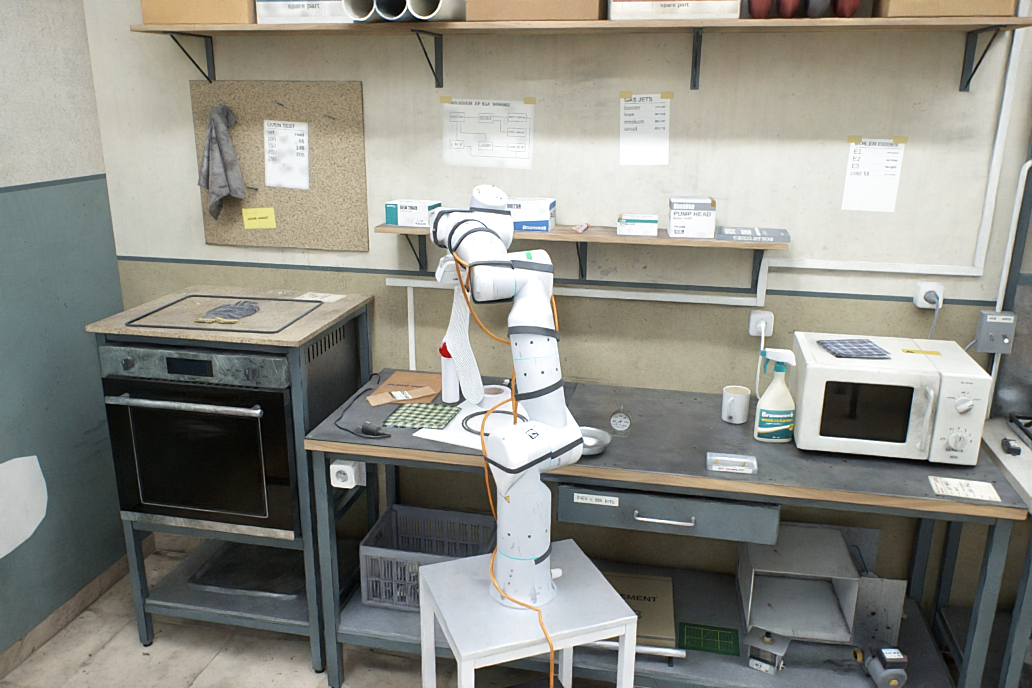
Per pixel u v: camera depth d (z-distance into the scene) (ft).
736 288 8.791
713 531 7.317
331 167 9.286
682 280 8.885
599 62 8.433
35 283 8.992
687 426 8.209
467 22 7.766
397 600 8.823
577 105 8.597
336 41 8.927
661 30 7.840
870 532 8.986
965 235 8.184
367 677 8.984
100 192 9.881
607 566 9.710
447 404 8.731
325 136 9.198
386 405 8.696
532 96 8.665
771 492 7.058
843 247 8.452
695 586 9.330
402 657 9.304
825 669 8.001
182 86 9.435
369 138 9.155
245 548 10.321
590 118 8.607
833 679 7.865
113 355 8.258
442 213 7.136
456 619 6.222
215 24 8.273
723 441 7.862
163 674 9.006
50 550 9.481
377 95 9.001
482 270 6.090
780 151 8.317
